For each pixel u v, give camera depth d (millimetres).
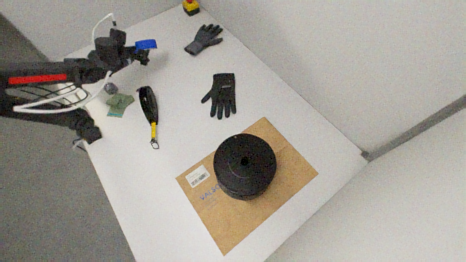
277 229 681
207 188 741
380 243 232
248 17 925
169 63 1023
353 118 748
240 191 630
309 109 889
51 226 1455
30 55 2224
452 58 440
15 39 2343
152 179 763
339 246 309
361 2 524
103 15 1037
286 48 834
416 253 176
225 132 846
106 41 674
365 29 551
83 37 1053
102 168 785
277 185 742
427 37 455
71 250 1386
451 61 444
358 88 664
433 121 522
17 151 1718
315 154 796
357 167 771
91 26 1040
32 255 1376
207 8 1183
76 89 649
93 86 965
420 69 498
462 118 402
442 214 195
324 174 761
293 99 914
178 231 683
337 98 758
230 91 909
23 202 1532
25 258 1369
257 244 662
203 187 743
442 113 492
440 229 180
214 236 672
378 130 689
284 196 725
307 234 521
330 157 790
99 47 657
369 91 639
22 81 540
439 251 159
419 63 493
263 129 845
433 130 486
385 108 626
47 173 1629
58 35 983
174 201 726
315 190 735
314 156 793
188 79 975
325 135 832
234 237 669
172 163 789
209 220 693
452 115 476
